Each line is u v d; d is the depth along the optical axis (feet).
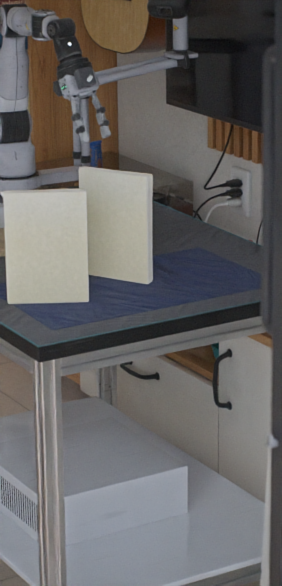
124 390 13.862
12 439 12.532
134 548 10.787
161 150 15.136
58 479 9.688
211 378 12.762
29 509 10.911
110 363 9.662
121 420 12.860
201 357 13.083
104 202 10.399
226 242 11.281
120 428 11.809
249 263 10.811
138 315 9.842
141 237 10.334
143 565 10.559
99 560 10.633
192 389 12.907
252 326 10.155
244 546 10.793
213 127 14.193
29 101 16.568
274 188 5.629
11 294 10.055
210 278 10.505
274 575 6.049
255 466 12.314
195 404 12.907
